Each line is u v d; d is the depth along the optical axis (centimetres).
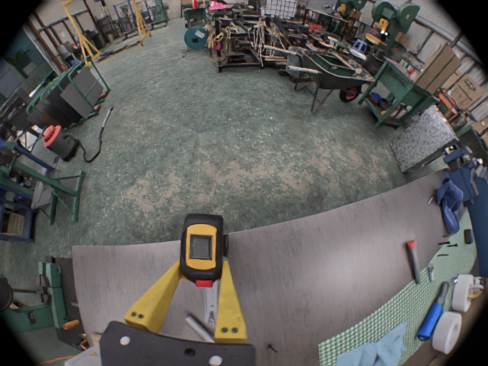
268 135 141.1
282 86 173.7
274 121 148.1
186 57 212.6
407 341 13.5
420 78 67.2
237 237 26.5
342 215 27.9
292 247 25.9
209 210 115.1
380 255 24.3
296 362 16.7
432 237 24.4
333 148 138.4
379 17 184.9
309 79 178.9
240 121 147.1
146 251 24.9
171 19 462.9
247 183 123.2
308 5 274.3
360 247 25.3
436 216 26.8
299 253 25.4
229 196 119.2
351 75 114.0
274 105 157.7
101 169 127.5
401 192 29.9
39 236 92.8
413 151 109.9
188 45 213.7
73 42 238.1
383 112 142.6
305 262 24.8
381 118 141.2
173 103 159.3
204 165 128.6
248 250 25.7
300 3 436.9
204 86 171.0
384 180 127.2
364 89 196.0
